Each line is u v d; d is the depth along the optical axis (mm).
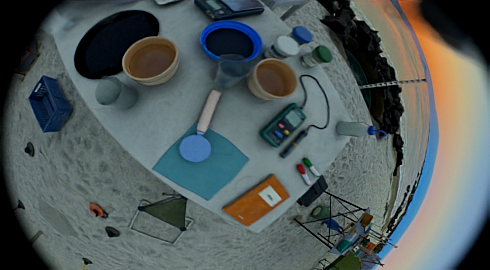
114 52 210
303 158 498
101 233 700
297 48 312
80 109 595
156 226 967
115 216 793
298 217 1646
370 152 2233
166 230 1008
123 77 244
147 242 927
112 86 235
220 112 363
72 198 575
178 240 1062
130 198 861
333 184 1820
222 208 400
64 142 542
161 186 969
